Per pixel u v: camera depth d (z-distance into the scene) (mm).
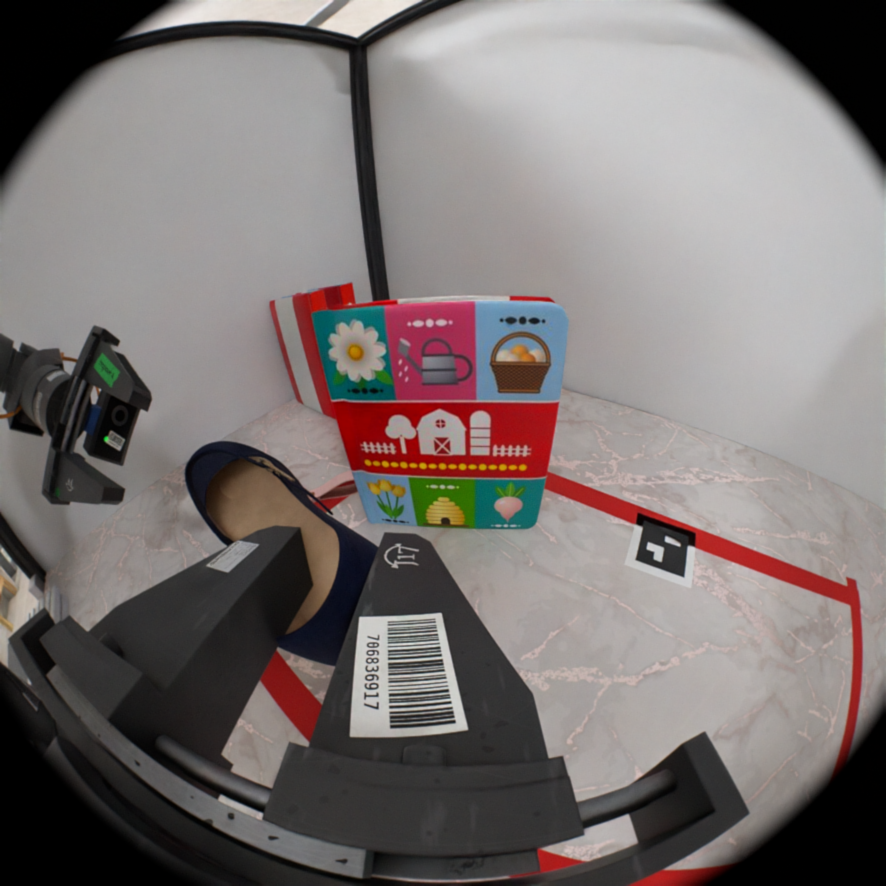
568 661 169
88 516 254
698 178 206
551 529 273
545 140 296
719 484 283
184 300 334
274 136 310
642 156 235
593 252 363
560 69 198
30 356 83
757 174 140
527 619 203
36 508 158
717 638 146
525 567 242
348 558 83
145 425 335
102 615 157
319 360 416
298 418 496
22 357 76
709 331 310
